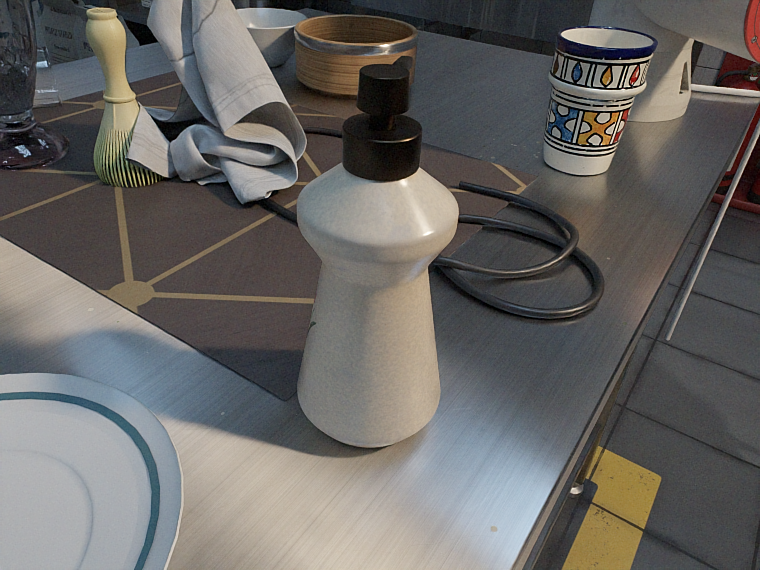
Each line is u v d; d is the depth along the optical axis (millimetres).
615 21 663
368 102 218
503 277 419
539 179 556
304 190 251
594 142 542
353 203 229
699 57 2353
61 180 513
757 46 519
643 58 500
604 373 348
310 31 768
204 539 256
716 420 1399
